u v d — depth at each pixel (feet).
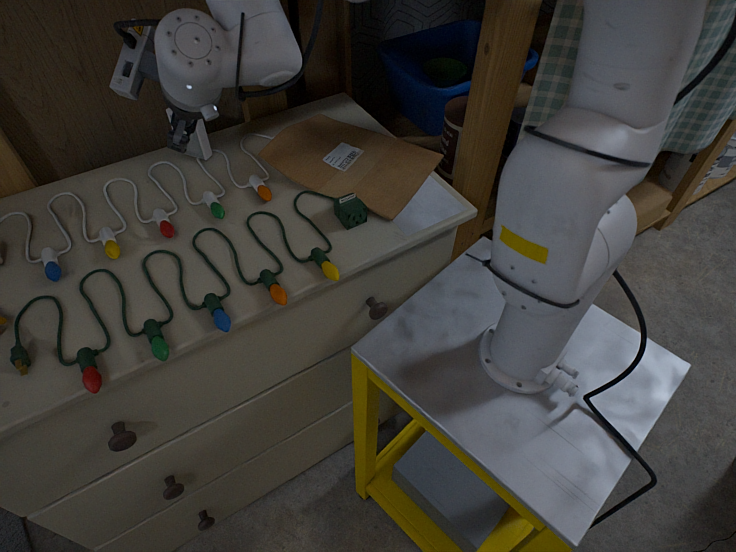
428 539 3.654
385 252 2.487
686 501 4.310
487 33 2.548
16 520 4.102
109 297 2.275
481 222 3.727
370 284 2.708
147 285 2.324
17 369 1.948
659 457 4.562
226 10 1.661
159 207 2.684
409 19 5.019
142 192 2.764
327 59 3.686
